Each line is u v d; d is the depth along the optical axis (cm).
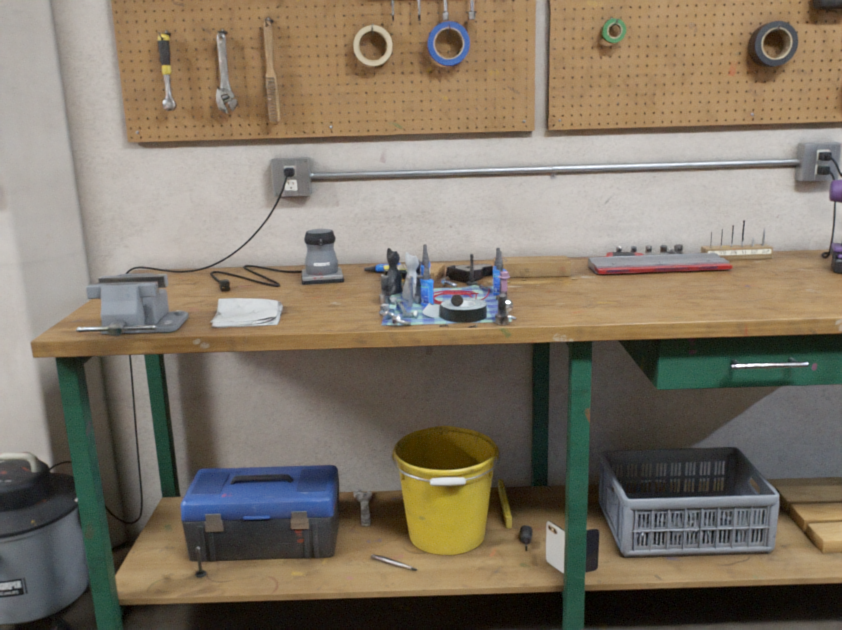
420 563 218.4
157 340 179.7
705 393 259.4
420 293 199.4
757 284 209.0
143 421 259.9
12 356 237.8
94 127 235.1
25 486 216.1
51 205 234.0
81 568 229.0
